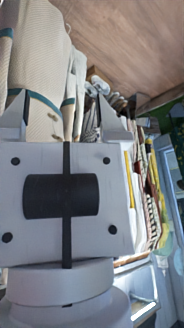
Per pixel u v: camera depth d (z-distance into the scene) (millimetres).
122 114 2330
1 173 117
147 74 1861
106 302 101
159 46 1569
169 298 2246
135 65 1744
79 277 90
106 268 102
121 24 1375
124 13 1304
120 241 113
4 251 102
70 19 1319
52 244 107
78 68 1422
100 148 135
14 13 647
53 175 114
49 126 582
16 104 152
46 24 715
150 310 1470
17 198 113
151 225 1433
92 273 94
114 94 2067
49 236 108
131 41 1509
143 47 1568
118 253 110
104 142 150
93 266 96
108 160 131
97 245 110
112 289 126
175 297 2302
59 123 662
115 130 157
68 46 890
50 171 123
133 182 1409
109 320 86
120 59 1669
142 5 1262
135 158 1681
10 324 89
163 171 2809
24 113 151
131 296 1760
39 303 84
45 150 128
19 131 140
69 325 84
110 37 1466
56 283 86
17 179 117
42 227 109
